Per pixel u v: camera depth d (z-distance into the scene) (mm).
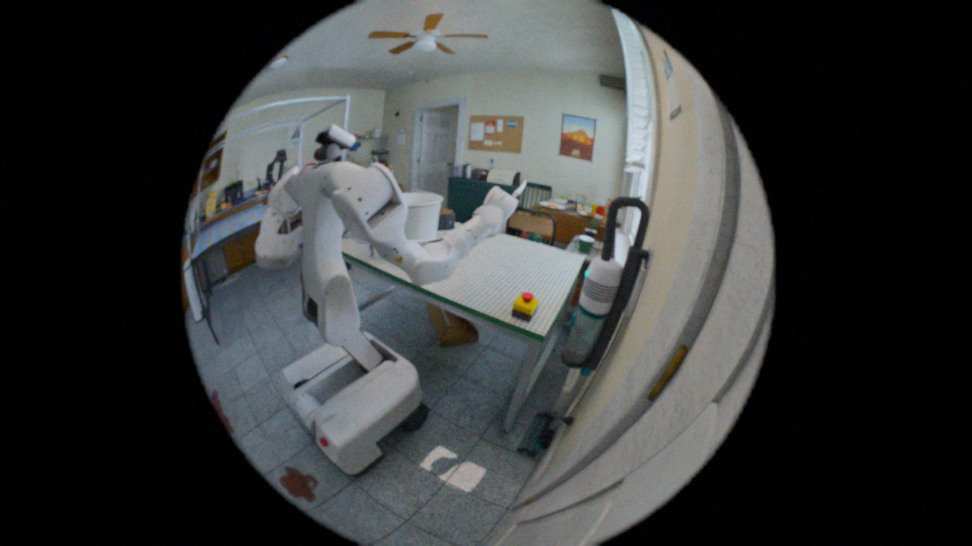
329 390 894
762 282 68
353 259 1180
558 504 311
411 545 415
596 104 2411
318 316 658
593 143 2673
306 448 771
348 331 745
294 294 1973
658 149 542
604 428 336
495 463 932
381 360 1014
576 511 225
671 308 262
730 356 99
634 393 283
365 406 787
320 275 632
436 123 4199
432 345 1667
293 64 1206
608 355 751
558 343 1762
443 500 720
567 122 2723
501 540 404
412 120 3825
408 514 611
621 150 2516
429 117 3988
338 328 705
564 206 2603
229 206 1775
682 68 152
